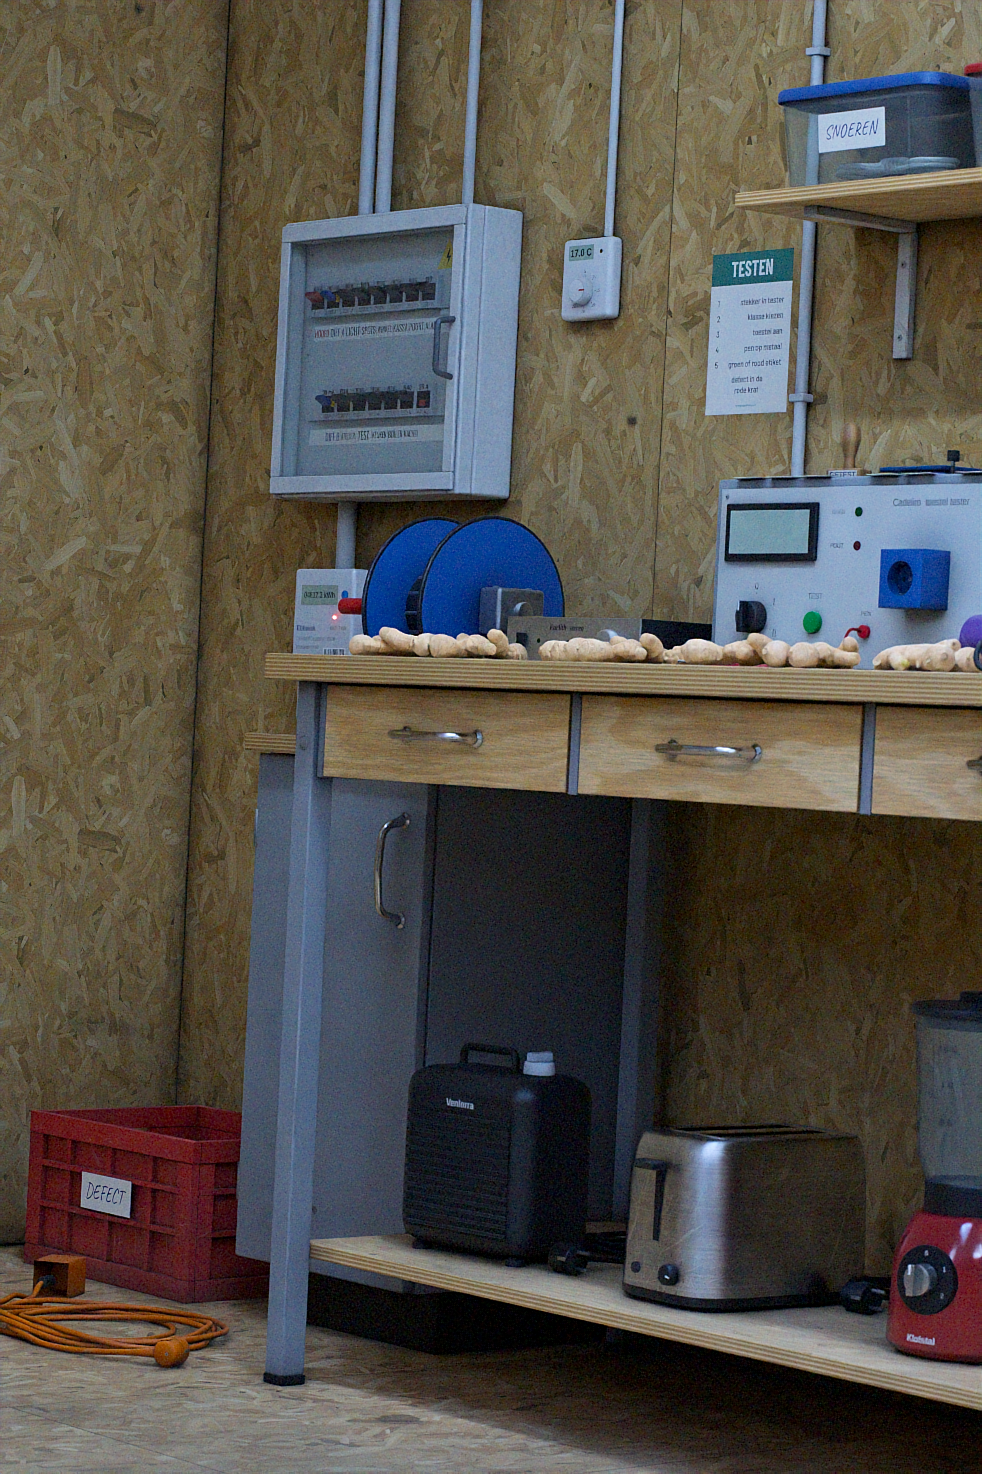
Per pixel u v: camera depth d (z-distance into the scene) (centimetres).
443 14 543.1
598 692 422.0
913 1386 384.0
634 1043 493.9
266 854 506.6
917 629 440.2
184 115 578.0
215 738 578.8
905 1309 396.3
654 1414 451.2
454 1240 454.2
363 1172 488.5
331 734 455.5
